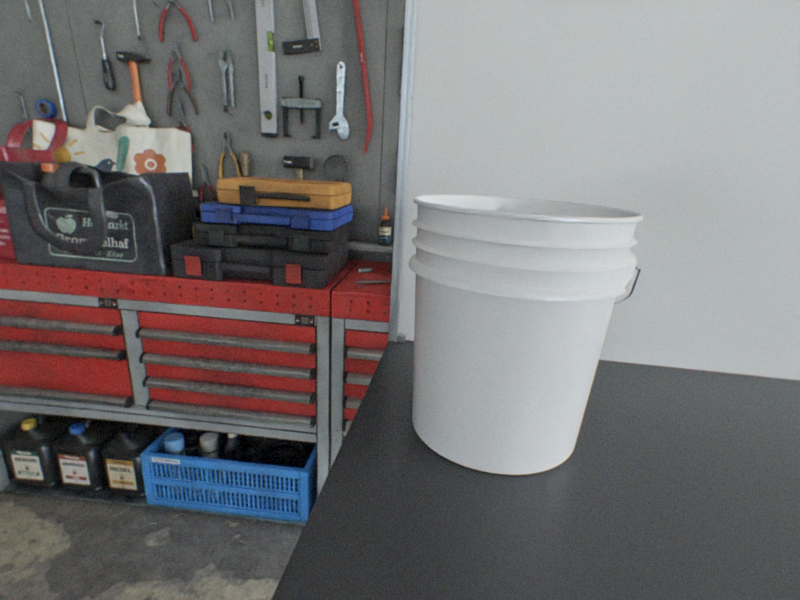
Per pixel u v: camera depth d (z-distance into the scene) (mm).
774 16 785
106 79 1558
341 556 476
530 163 910
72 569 1404
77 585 1355
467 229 522
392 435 693
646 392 877
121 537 1520
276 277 1304
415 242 621
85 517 1595
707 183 877
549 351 547
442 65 876
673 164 875
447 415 618
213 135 1605
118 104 1606
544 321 530
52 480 1706
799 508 590
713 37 805
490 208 763
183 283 1342
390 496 565
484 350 557
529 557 488
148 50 1538
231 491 1588
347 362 1367
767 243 897
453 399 604
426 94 896
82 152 1603
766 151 848
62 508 1631
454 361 586
